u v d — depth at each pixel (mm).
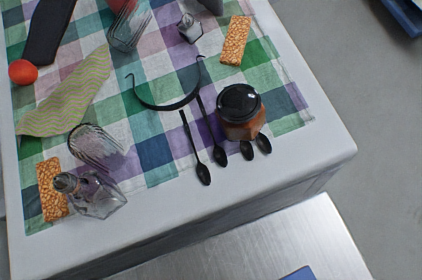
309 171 510
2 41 719
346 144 512
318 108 544
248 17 623
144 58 638
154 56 637
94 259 510
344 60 1530
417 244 1181
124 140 568
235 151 534
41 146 593
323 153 512
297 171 508
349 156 514
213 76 598
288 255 416
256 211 715
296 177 511
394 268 1162
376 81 1463
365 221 1238
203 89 590
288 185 540
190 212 506
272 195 582
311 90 559
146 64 632
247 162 525
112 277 437
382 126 1377
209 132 555
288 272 408
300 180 539
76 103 597
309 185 645
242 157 529
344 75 1499
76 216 530
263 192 514
